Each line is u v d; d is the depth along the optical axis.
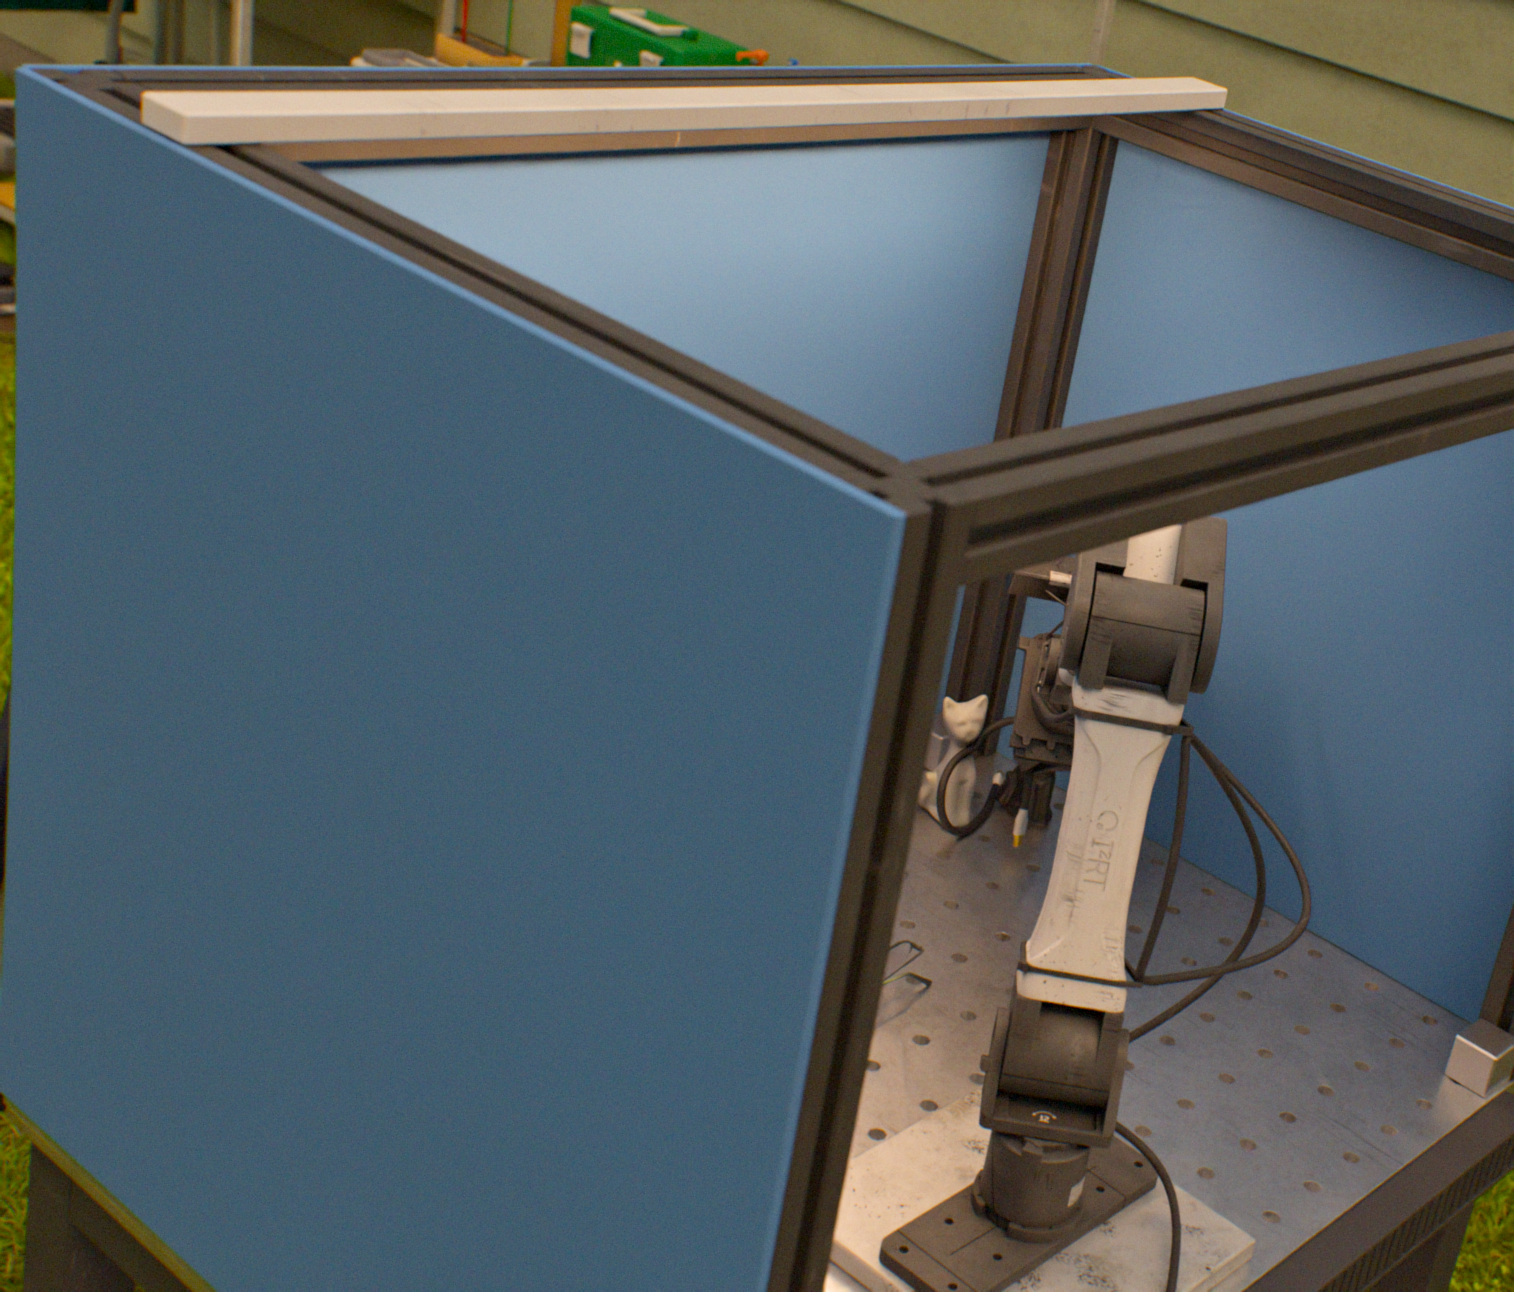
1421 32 3.315
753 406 0.904
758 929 0.916
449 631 1.007
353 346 1.009
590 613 0.944
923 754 0.898
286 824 1.119
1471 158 3.302
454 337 0.964
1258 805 1.520
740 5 4.184
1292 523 1.757
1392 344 1.671
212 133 1.077
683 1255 0.986
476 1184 1.075
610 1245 1.018
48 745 1.248
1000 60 3.829
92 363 1.145
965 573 0.872
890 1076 1.533
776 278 1.602
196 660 1.141
